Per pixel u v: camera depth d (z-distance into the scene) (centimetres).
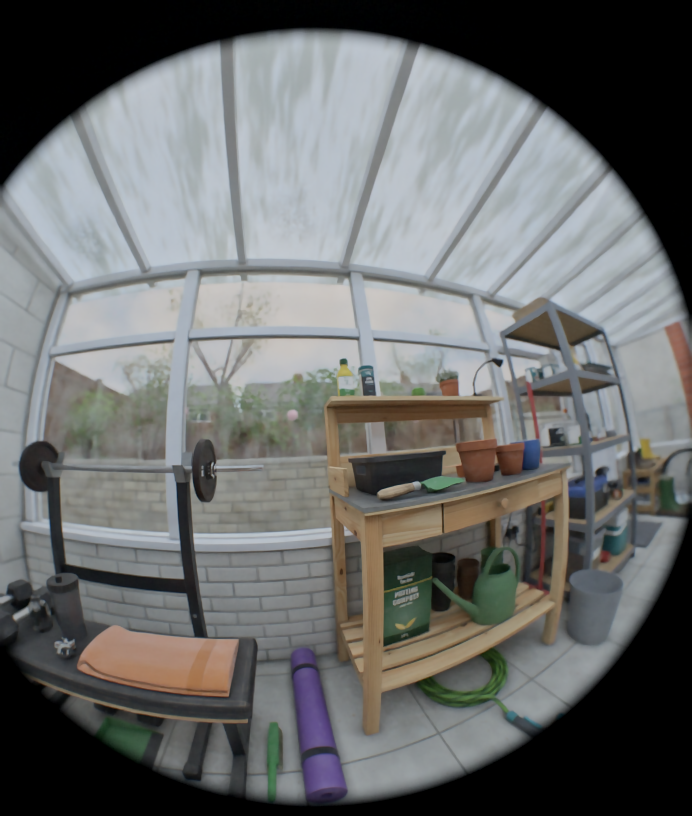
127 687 28.1
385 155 69.6
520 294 146.0
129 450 498.9
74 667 27.3
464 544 105.5
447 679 59.2
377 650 49.2
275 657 82.3
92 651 32.3
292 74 38.9
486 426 113.7
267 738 41.7
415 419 106.5
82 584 73.9
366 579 53.8
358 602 93.0
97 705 35.0
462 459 74.0
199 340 111.9
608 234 75.4
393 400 95.1
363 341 119.5
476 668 60.0
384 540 56.0
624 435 89.1
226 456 909.5
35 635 30.5
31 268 73.3
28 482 57.4
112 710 36.6
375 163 69.7
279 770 30.2
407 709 49.8
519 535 111.5
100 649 34.1
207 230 99.6
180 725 41.2
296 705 52.3
